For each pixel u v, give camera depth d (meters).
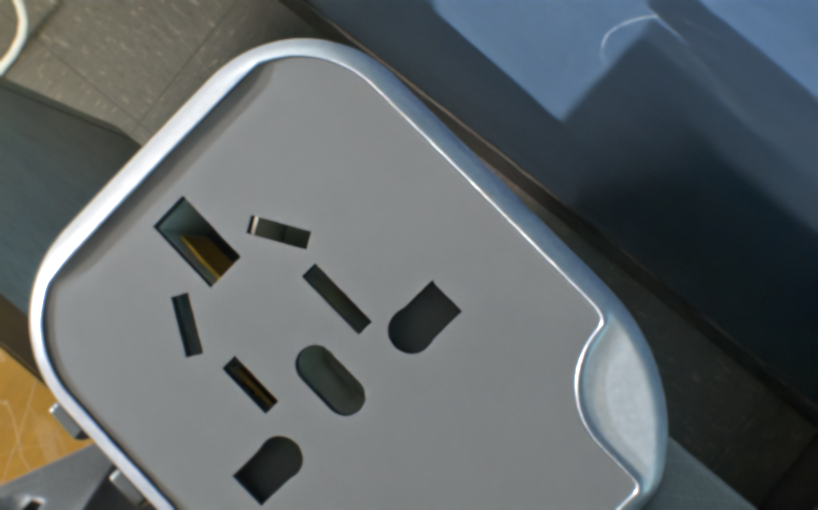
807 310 0.554
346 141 0.108
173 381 0.110
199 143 0.110
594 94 0.476
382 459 0.108
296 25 0.962
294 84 0.109
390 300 0.108
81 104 0.966
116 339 0.110
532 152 0.752
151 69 0.965
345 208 0.108
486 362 0.107
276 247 0.109
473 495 0.107
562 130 0.604
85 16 0.966
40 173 0.435
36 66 0.967
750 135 0.366
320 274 0.121
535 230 0.107
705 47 0.321
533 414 0.106
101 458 0.124
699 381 0.957
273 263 0.109
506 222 0.107
